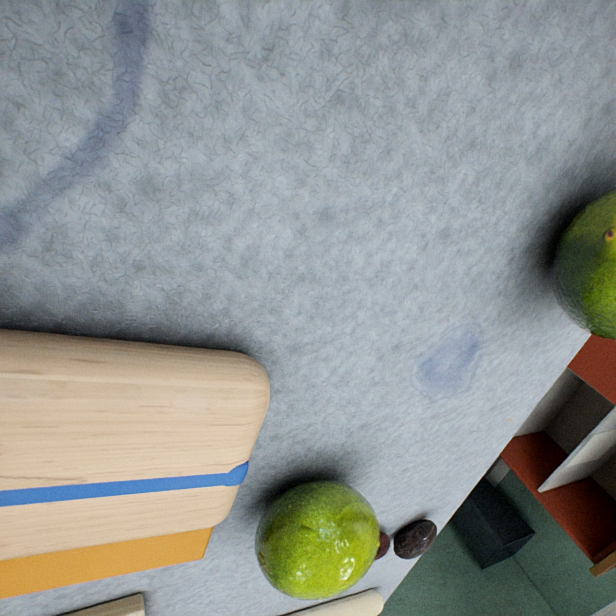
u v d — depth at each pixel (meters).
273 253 0.119
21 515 0.114
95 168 0.088
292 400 0.167
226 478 0.142
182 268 0.111
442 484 0.298
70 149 0.084
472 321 0.181
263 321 0.134
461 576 2.471
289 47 0.088
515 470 2.028
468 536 2.514
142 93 0.083
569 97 0.125
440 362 0.192
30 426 0.096
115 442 0.110
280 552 0.173
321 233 0.121
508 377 0.230
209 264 0.113
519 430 2.225
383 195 0.121
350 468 0.225
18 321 0.103
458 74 0.107
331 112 0.100
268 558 0.176
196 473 0.133
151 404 0.107
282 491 0.211
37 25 0.071
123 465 0.117
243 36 0.084
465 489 0.326
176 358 0.113
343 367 0.166
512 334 0.202
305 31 0.088
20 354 0.092
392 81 0.101
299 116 0.098
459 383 0.212
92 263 0.101
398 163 0.116
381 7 0.090
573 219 0.150
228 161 0.098
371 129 0.107
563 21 0.109
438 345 0.183
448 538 2.666
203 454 0.128
